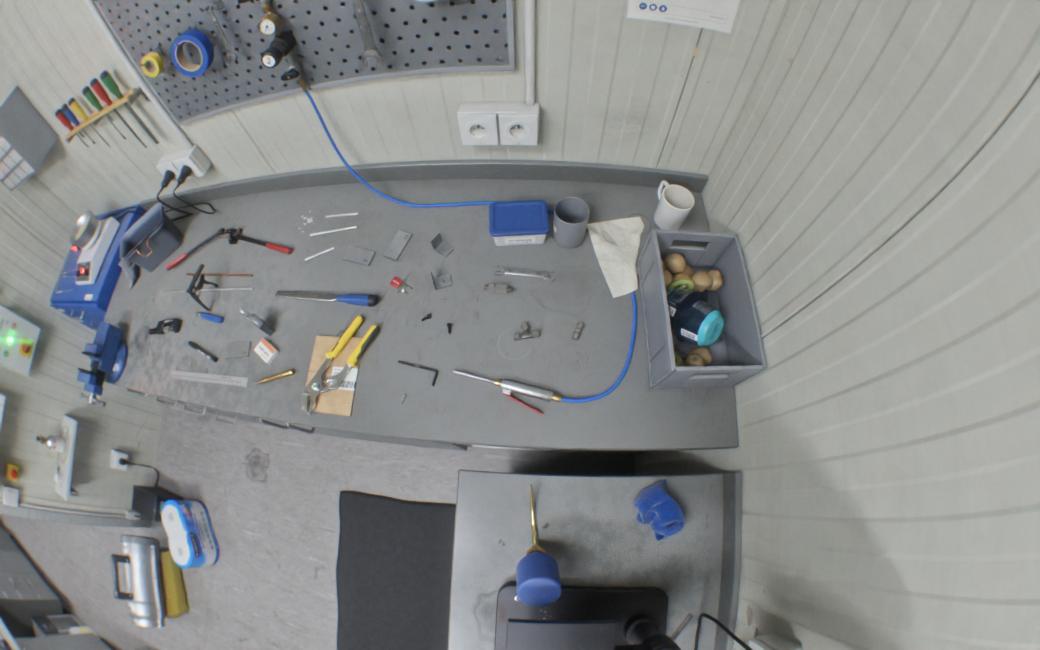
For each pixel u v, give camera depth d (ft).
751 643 1.473
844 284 1.462
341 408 2.577
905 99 0.887
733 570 2.075
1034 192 0.389
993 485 0.532
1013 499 0.430
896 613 0.767
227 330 2.842
